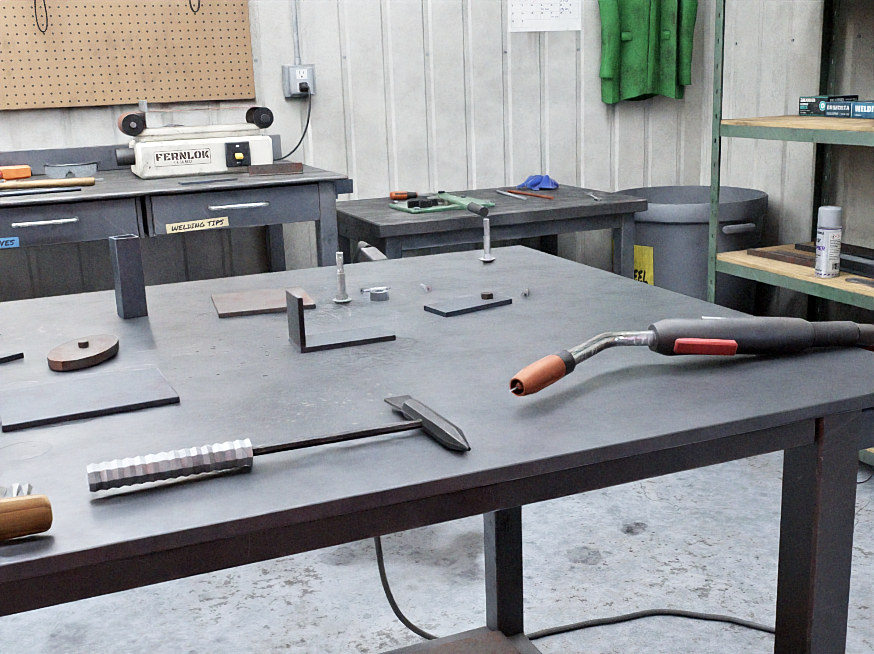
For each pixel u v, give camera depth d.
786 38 3.552
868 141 2.650
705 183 4.086
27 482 0.750
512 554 1.677
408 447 0.789
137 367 1.041
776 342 0.980
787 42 3.551
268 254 3.410
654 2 3.721
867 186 3.300
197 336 1.158
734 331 0.971
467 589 2.349
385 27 3.482
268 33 3.328
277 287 1.411
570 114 3.813
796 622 0.993
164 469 0.727
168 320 1.241
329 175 2.757
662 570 2.401
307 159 3.476
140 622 2.261
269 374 0.999
